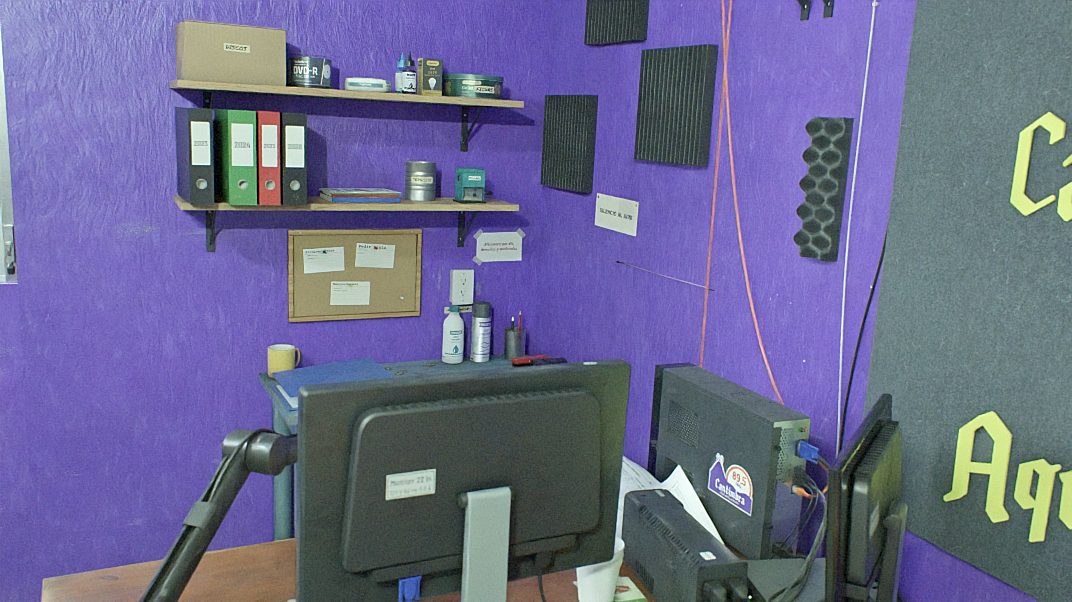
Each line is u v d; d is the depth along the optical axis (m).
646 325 2.602
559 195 3.044
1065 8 1.445
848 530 1.301
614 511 1.451
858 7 1.852
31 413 2.582
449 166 2.989
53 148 2.477
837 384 1.946
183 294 2.699
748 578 1.588
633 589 1.612
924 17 1.682
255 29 2.449
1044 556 1.516
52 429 2.614
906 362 1.750
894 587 1.413
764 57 2.109
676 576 1.504
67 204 2.518
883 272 1.790
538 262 3.207
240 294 2.772
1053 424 1.491
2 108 2.425
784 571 1.620
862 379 1.883
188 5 2.554
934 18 1.662
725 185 2.256
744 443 1.748
